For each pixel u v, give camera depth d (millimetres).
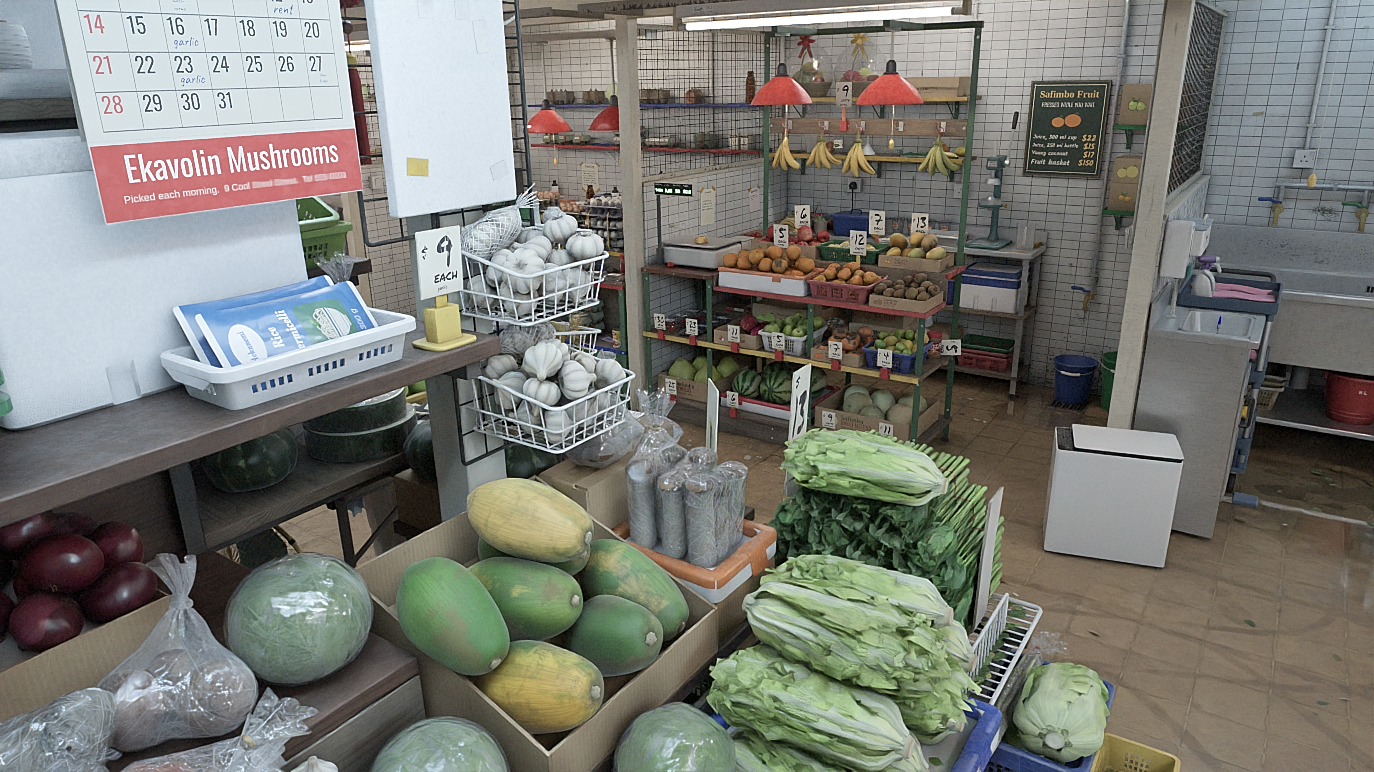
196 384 930
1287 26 4256
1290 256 4491
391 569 1216
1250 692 2712
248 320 978
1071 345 5258
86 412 938
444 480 1392
